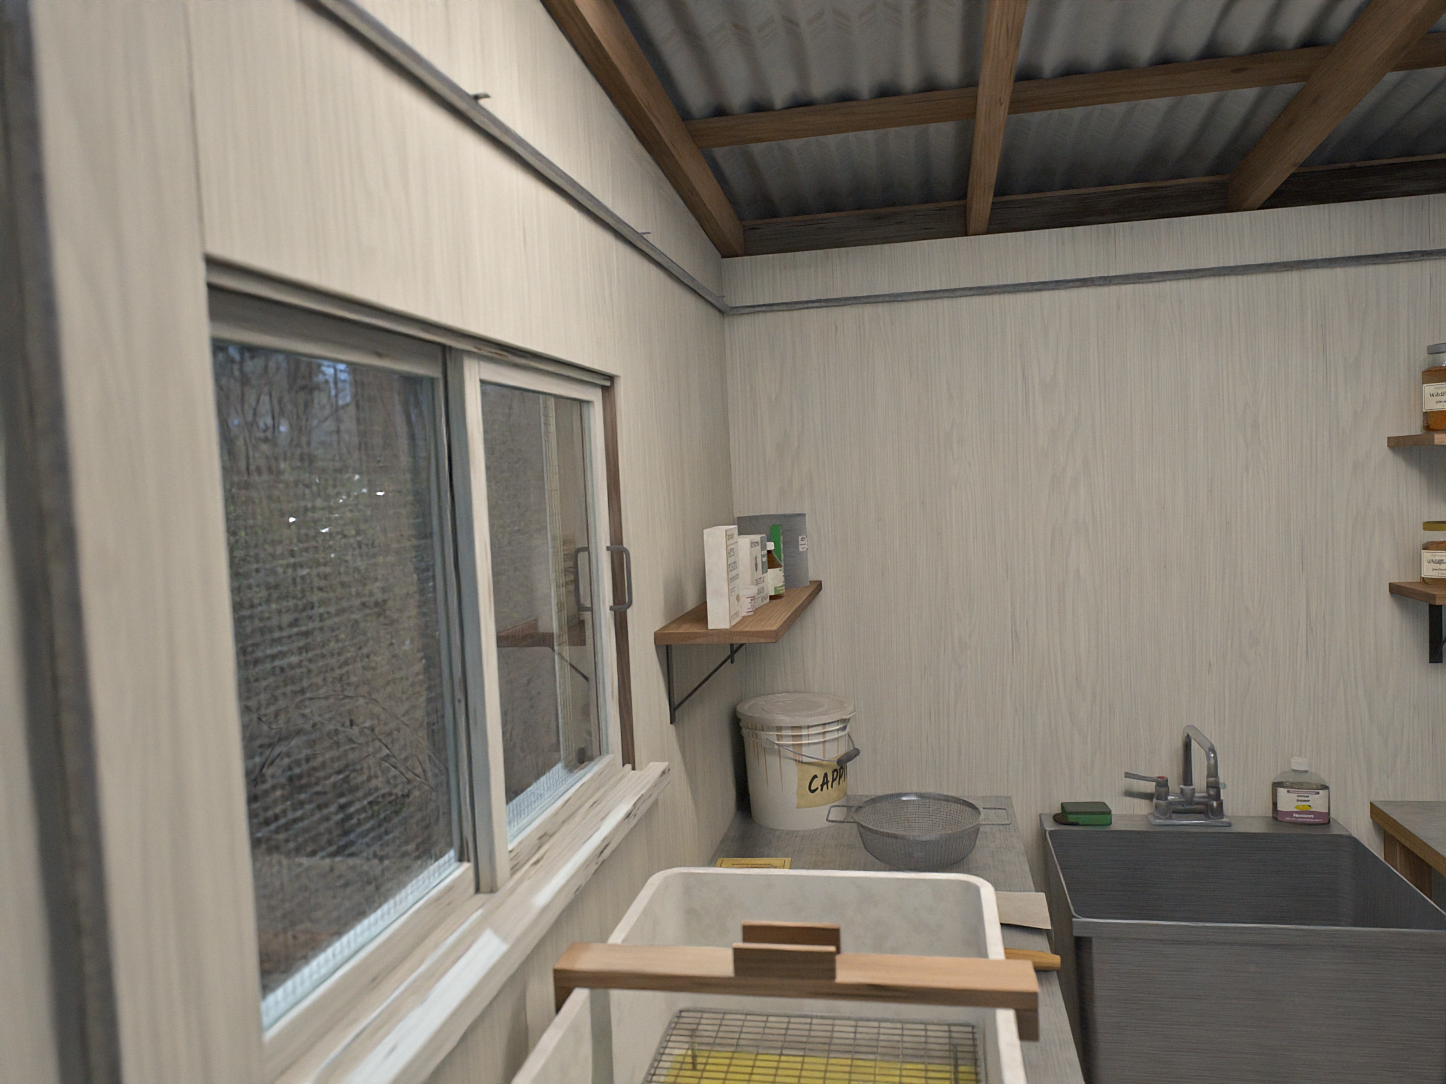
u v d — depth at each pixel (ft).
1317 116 5.580
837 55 5.471
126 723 1.867
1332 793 7.096
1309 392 6.952
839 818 7.141
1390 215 6.788
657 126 5.373
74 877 1.697
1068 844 7.117
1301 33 5.304
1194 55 5.505
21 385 1.675
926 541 7.500
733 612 5.496
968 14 5.037
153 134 1.987
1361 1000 5.472
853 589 7.625
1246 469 7.059
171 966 1.953
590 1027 3.333
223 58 2.197
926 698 7.577
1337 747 7.070
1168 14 5.074
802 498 7.650
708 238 7.225
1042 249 7.213
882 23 5.155
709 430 7.004
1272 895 6.876
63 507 1.671
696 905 4.312
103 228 1.856
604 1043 3.463
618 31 4.720
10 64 1.620
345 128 2.658
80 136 1.813
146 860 1.902
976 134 5.994
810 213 7.885
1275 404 6.997
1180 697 7.241
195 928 2.020
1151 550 7.211
